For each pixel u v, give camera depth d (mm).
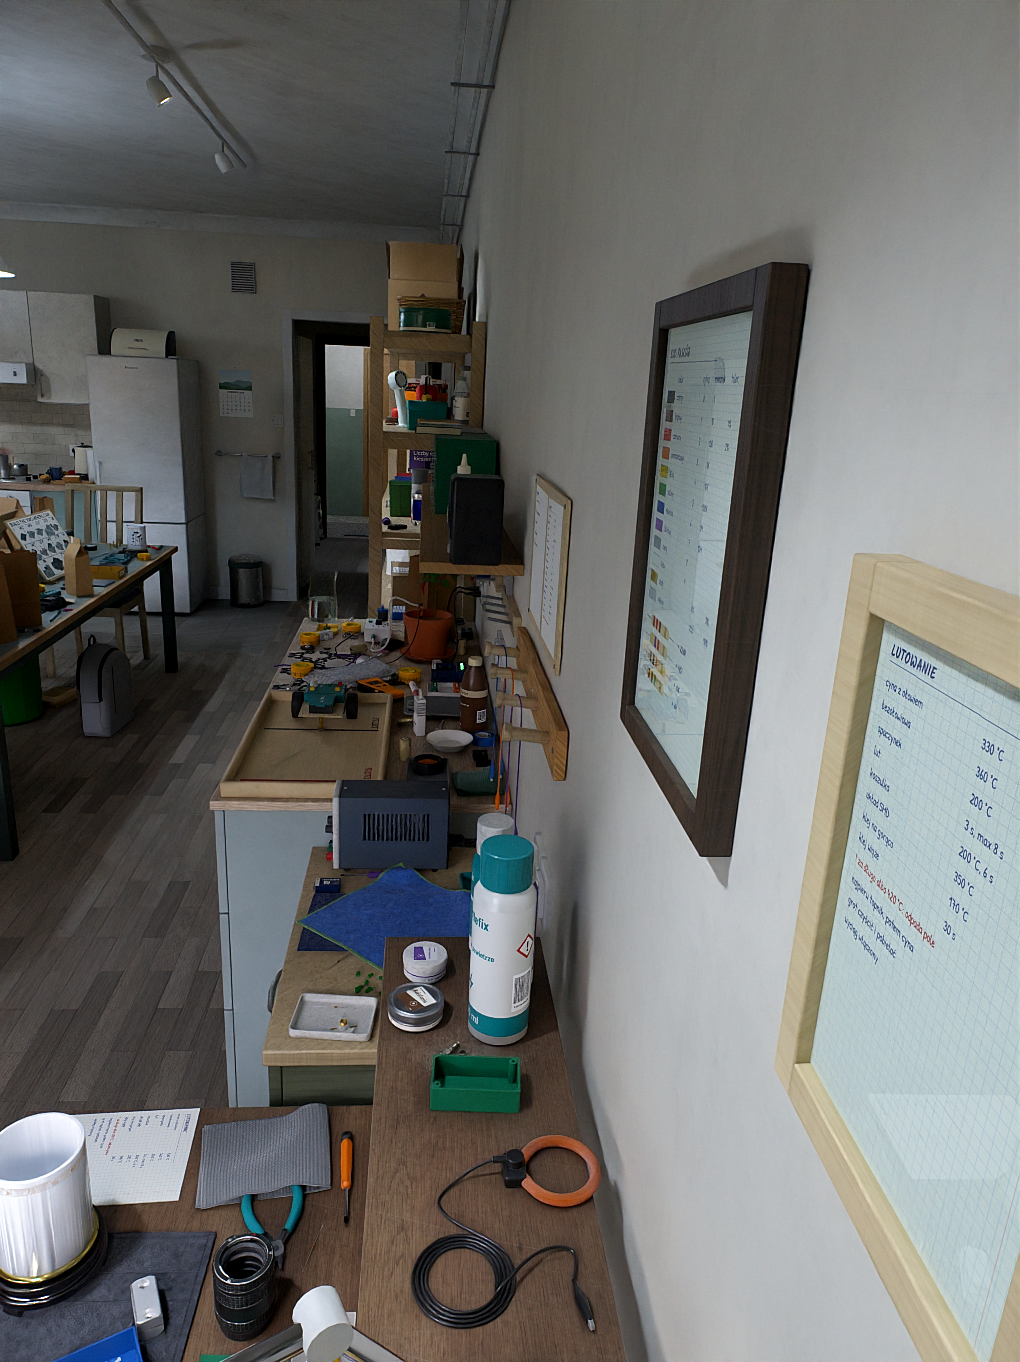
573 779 1161
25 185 5759
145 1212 1090
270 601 7347
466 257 4856
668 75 771
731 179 603
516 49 2195
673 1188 683
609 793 942
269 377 6886
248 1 2746
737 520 513
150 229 6533
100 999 2626
